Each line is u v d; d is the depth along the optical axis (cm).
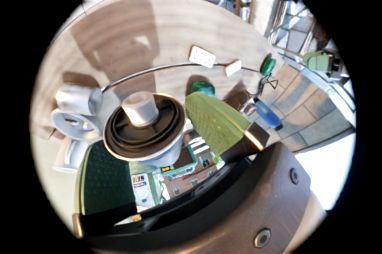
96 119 7.8
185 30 5.4
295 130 31.7
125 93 8.9
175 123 5.2
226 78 15.2
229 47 8.7
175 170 35.0
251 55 10.7
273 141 57.2
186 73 11.2
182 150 40.6
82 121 5.8
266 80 22.3
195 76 12.3
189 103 5.0
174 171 34.8
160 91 12.0
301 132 26.1
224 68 12.6
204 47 8.1
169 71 9.7
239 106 20.1
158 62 7.9
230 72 13.0
